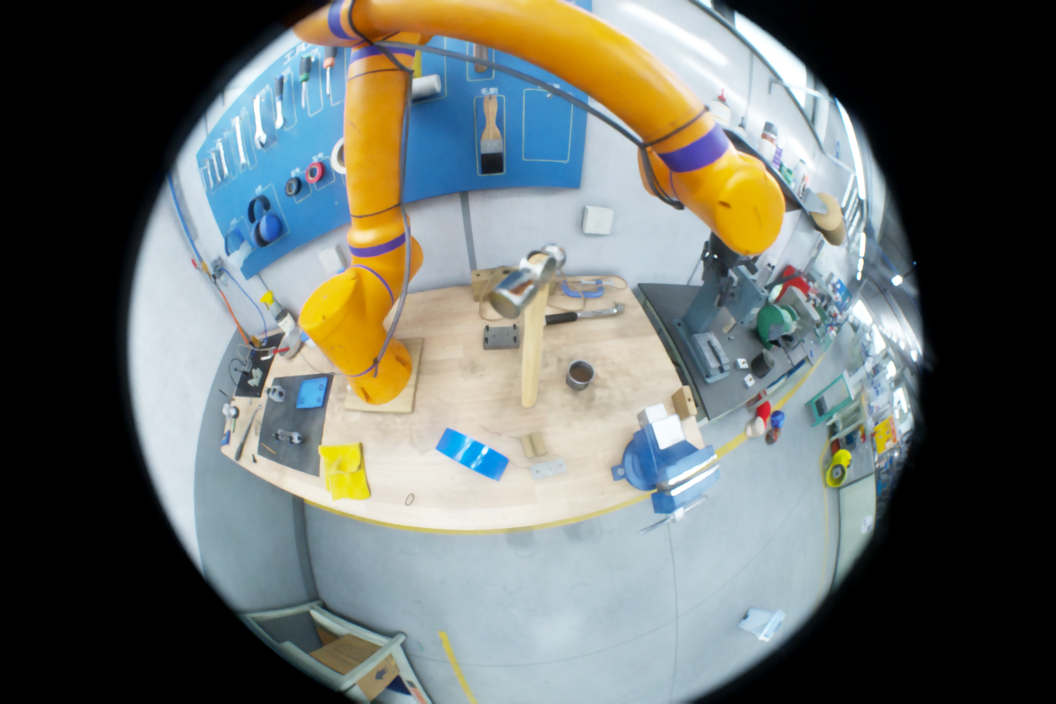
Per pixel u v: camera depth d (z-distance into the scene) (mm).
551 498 388
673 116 77
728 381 560
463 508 369
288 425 405
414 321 666
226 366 405
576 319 656
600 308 707
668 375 560
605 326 662
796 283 692
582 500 383
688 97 56
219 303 338
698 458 279
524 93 276
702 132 77
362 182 250
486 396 527
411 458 425
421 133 322
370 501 344
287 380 499
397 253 415
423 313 686
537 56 64
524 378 407
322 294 317
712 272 503
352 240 336
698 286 871
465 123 329
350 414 470
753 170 68
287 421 412
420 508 357
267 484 493
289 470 322
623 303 727
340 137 236
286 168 207
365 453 414
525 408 511
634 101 82
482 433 473
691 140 89
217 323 334
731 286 293
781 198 67
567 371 570
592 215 597
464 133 352
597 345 619
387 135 203
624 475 398
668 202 215
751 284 357
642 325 669
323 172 279
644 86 63
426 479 400
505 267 687
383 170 257
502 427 483
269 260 395
